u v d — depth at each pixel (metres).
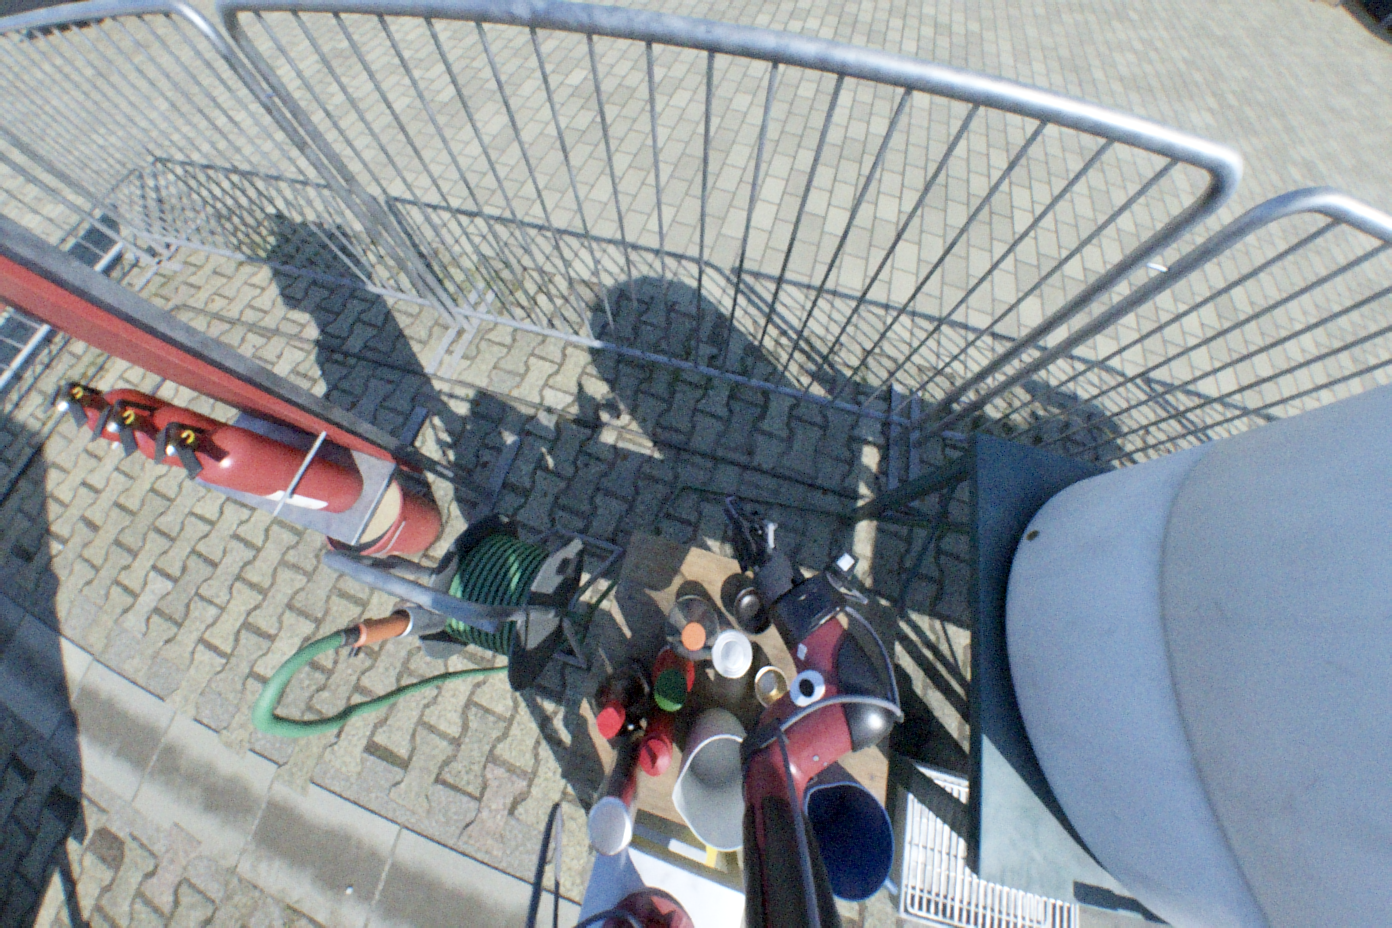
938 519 0.823
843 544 1.340
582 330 1.661
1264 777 0.271
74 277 0.367
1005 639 0.581
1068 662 0.458
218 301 1.713
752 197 0.762
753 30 0.526
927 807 0.620
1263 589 0.297
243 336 1.641
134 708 1.105
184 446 0.537
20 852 0.930
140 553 1.281
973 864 0.486
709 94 0.617
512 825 1.043
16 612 1.188
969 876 0.796
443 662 1.187
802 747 0.403
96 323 0.389
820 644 0.433
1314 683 0.250
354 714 0.468
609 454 1.451
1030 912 0.769
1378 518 0.240
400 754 1.093
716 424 1.502
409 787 1.063
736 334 1.663
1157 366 0.819
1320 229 0.497
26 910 0.878
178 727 1.093
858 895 0.476
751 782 0.385
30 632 1.167
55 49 0.789
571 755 0.662
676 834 0.811
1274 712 0.270
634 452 1.454
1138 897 0.427
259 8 0.629
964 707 1.157
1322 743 0.239
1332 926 0.225
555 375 1.577
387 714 1.130
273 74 0.766
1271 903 0.266
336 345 1.621
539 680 1.173
